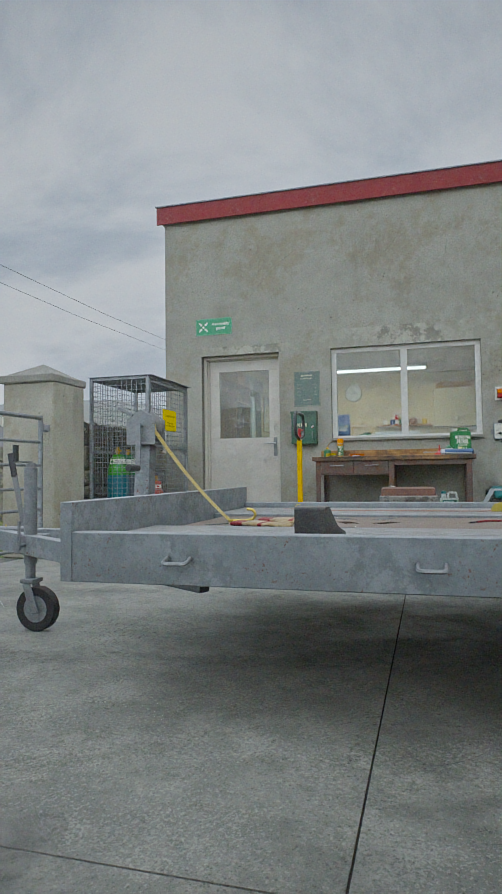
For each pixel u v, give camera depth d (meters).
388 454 6.861
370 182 7.005
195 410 7.538
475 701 1.913
